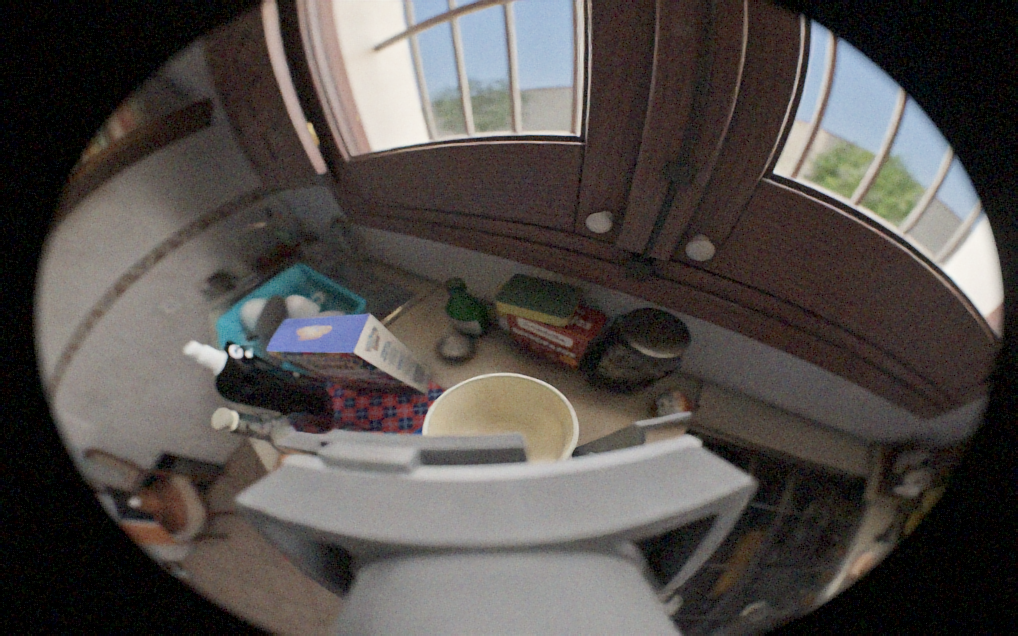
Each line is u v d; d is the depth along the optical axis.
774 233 0.127
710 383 0.349
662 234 0.177
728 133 0.090
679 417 0.059
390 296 0.544
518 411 0.189
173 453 0.439
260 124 0.207
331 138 0.258
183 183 0.324
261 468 0.795
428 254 0.482
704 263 0.187
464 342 0.407
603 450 0.081
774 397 0.283
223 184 0.468
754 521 0.169
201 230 0.491
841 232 0.088
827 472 0.182
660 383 0.361
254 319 0.436
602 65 0.083
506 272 0.401
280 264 0.741
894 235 0.056
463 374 0.394
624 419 0.323
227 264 0.609
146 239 0.296
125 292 0.272
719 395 0.330
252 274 0.685
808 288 0.136
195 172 0.340
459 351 0.394
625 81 0.090
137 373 0.341
